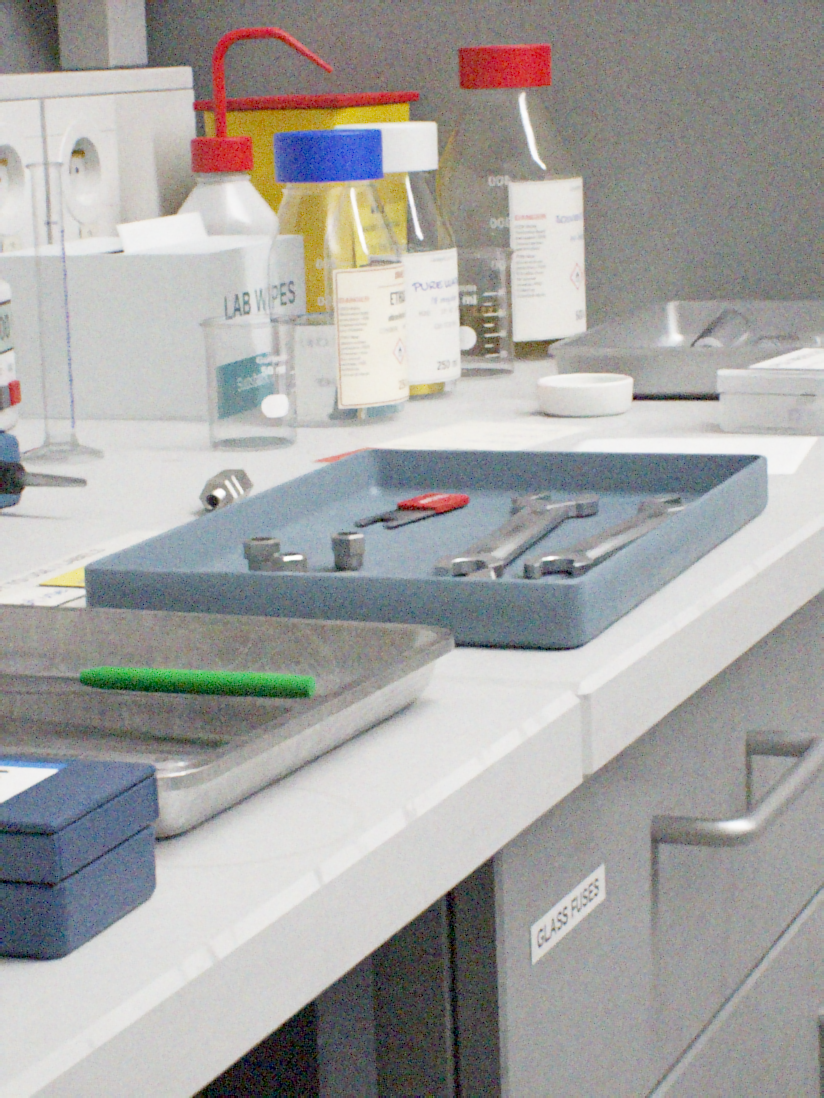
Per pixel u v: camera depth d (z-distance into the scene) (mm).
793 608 1053
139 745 768
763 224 1701
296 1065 831
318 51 1786
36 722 799
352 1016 846
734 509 1057
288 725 707
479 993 860
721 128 1700
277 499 1075
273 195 1687
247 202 1696
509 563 1006
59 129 1601
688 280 1724
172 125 1740
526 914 874
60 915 590
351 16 1773
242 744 687
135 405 1462
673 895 1024
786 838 1179
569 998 916
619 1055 969
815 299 1697
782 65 1680
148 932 608
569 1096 919
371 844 677
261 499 1061
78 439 1395
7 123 1547
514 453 1147
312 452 1321
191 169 1636
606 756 845
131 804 619
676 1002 1032
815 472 1207
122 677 816
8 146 1553
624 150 1724
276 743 701
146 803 626
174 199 1745
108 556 940
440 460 1159
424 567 1004
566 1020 914
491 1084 864
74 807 596
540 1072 891
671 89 1707
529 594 871
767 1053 1160
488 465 1152
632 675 867
